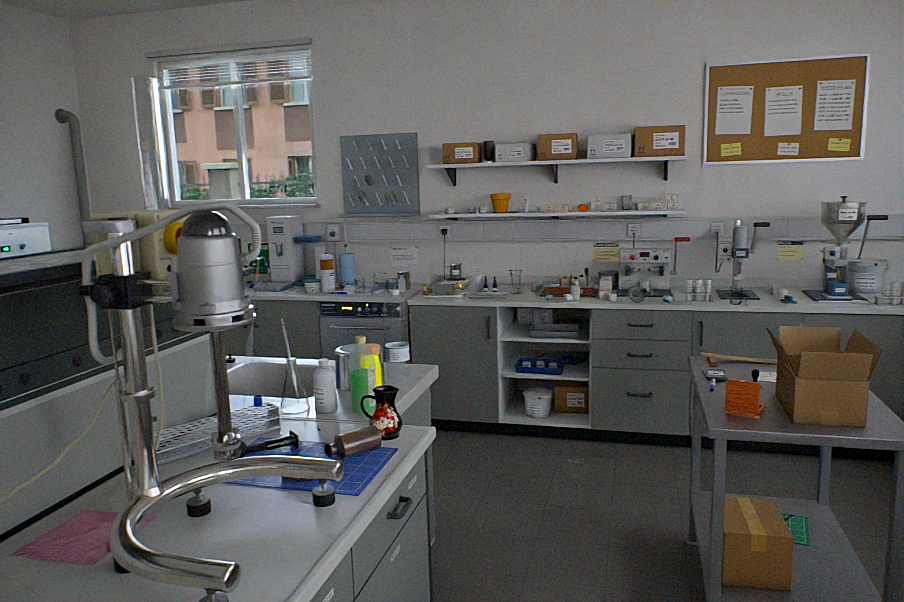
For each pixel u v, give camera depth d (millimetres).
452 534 3231
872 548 3006
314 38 5021
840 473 3750
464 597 2742
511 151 4520
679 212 4308
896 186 4219
